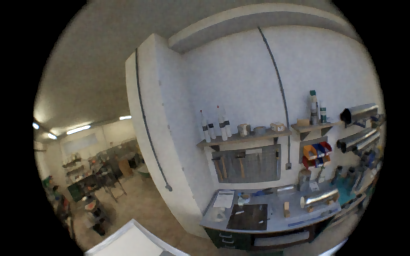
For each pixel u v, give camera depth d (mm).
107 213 1489
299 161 886
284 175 989
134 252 311
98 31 273
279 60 769
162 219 1687
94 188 2668
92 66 602
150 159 1062
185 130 1030
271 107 919
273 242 658
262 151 1044
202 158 1231
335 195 368
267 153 1008
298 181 924
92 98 1243
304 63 662
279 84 836
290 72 758
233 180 1230
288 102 840
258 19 600
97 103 1570
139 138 1061
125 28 458
